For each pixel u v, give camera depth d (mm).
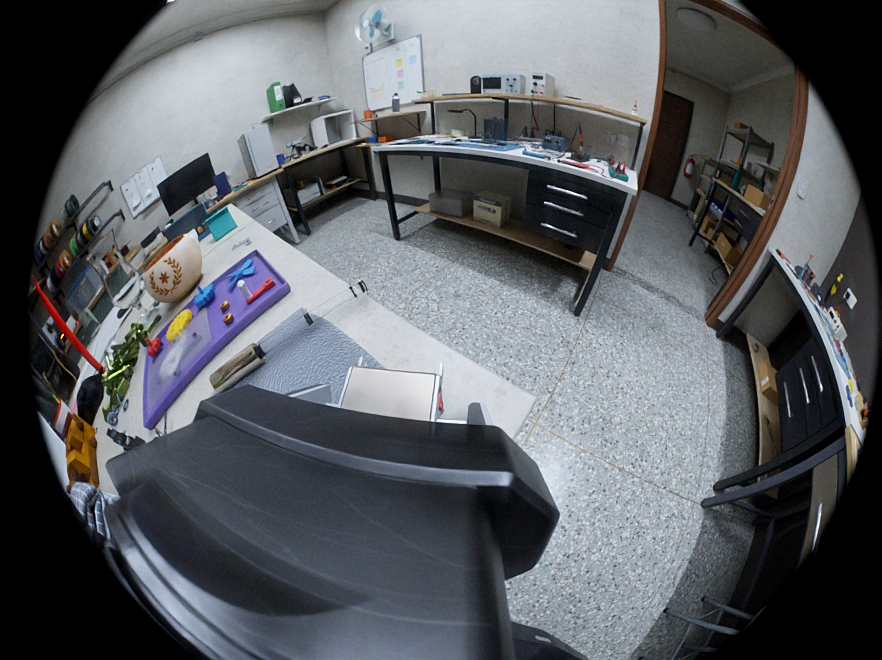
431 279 1444
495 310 1256
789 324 499
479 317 1227
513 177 1486
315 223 2210
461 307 1279
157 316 198
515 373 1005
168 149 682
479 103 1210
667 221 2285
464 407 139
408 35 955
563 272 1466
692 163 2170
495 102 1151
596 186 748
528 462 56
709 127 1561
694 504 464
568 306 1260
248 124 1239
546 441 797
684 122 1864
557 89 887
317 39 1077
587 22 453
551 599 374
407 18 823
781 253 412
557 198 880
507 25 680
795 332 450
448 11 706
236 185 1501
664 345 1037
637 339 1081
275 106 1230
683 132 2004
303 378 151
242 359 138
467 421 117
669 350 1011
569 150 1074
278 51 903
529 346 1096
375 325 185
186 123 693
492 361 1051
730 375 824
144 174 575
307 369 156
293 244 1933
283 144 1676
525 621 323
